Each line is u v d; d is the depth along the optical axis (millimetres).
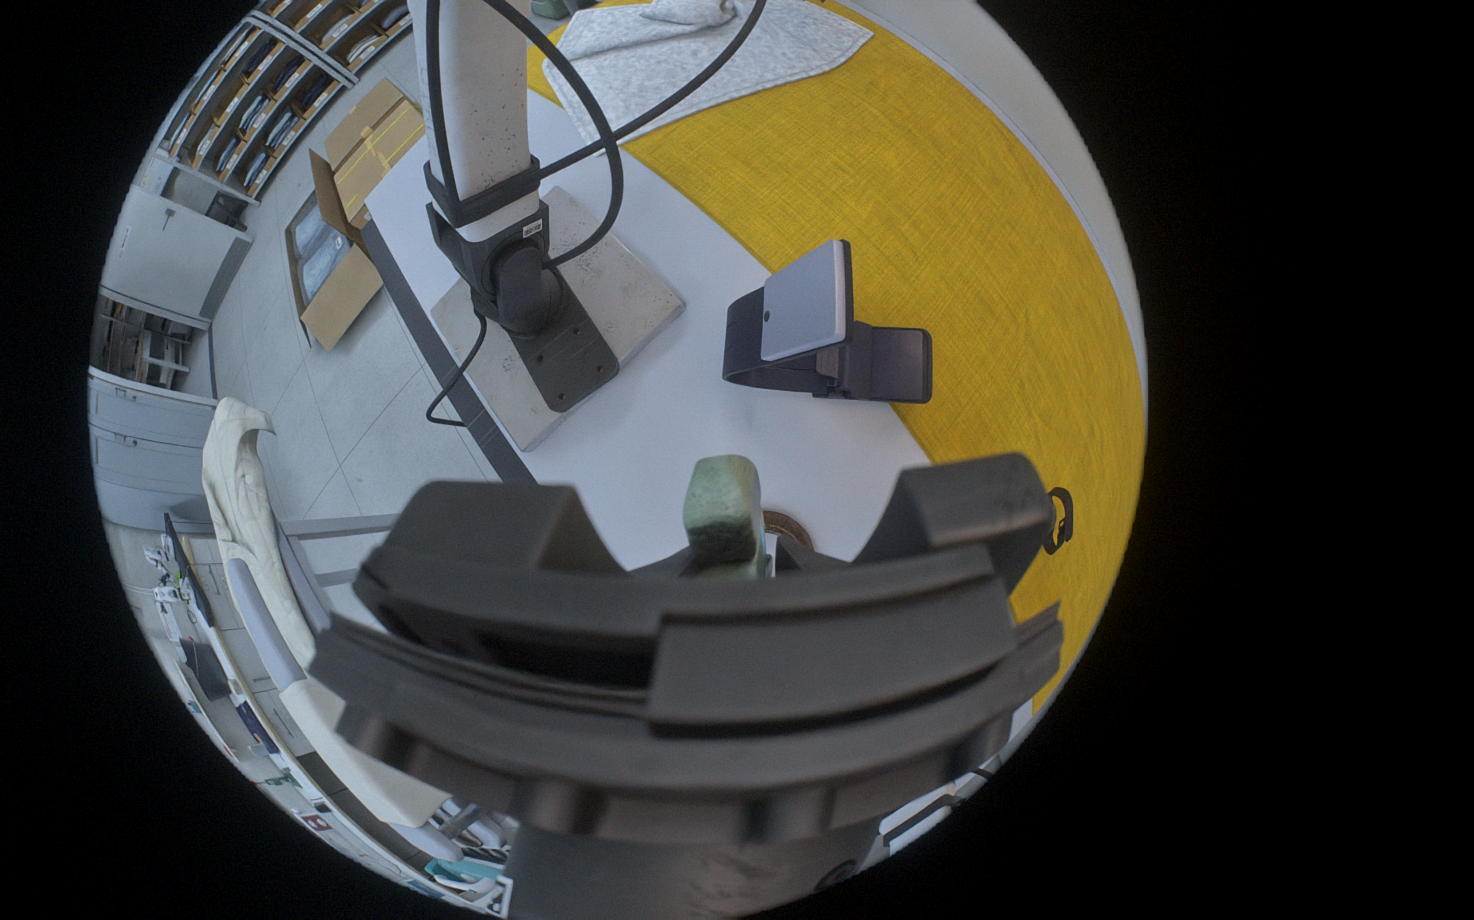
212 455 652
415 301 500
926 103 344
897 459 335
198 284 2000
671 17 425
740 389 383
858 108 372
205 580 989
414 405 1518
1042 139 244
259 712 766
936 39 303
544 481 422
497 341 434
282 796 531
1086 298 252
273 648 336
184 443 1343
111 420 702
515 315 339
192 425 1461
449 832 302
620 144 443
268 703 866
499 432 445
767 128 401
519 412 417
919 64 346
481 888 260
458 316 452
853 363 324
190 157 1366
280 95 1708
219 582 1070
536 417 412
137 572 676
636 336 395
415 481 1481
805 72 390
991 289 314
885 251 355
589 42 480
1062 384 271
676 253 413
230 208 2362
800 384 362
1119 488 191
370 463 1557
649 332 393
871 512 336
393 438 1532
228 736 585
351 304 1549
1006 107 281
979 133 318
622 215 434
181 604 978
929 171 343
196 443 1443
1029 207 292
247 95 1597
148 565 835
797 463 362
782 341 246
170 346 2337
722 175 409
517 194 257
